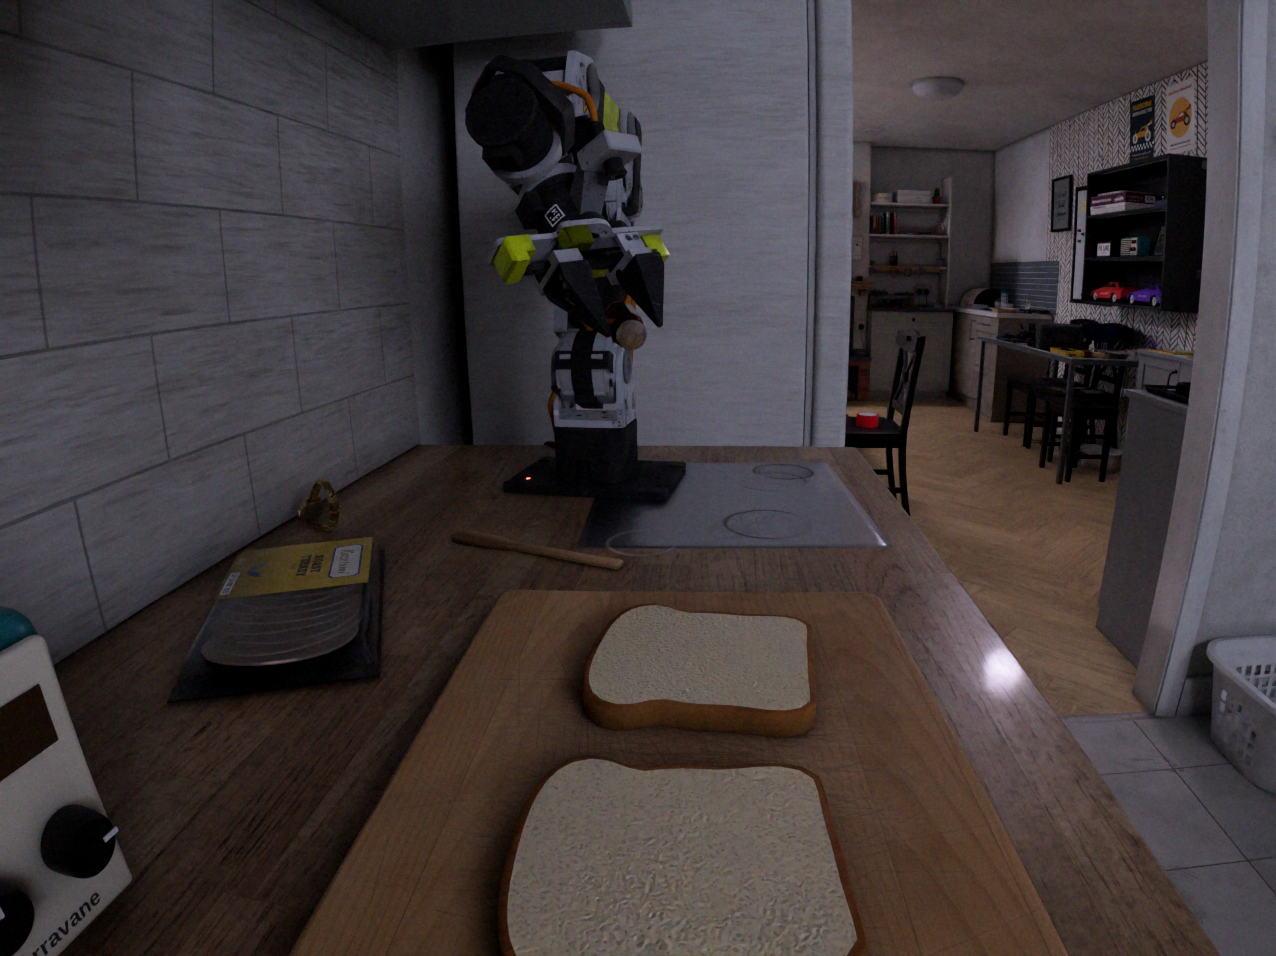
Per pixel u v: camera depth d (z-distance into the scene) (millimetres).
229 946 218
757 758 298
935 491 3824
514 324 1057
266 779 312
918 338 3042
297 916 235
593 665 353
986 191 6533
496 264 527
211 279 556
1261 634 1637
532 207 551
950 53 3618
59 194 390
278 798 299
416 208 993
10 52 335
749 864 223
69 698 364
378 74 828
